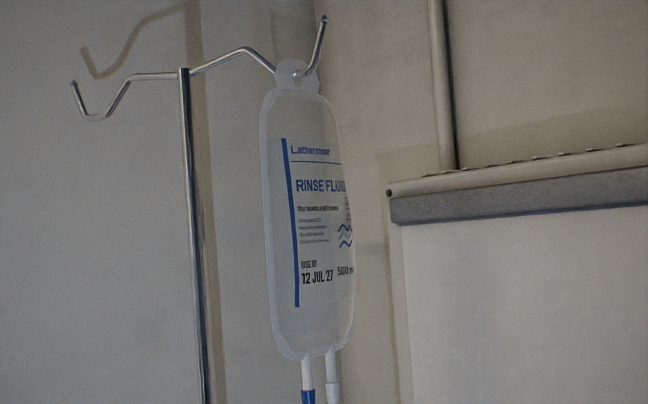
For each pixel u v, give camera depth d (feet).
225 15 3.580
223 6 3.578
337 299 2.205
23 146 3.073
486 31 2.983
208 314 2.426
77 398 3.111
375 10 3.483
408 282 2.975
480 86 3.016
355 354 3.678
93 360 3.155
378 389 3.556
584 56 2.649
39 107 3.116
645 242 2.201
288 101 2.169
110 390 3.182
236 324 3.496
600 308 2.322
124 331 3.230
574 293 2.391
